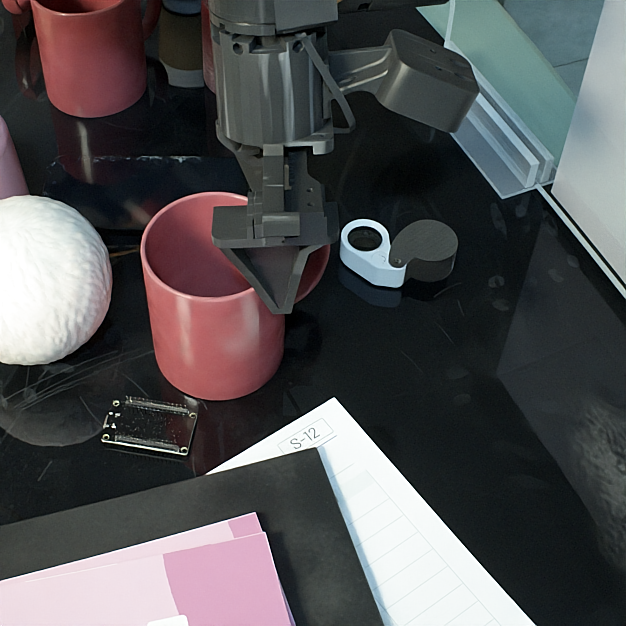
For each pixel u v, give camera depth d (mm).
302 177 493
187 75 799
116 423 591
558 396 623
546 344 648
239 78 478
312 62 480
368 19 856
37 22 710
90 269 575
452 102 492
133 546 532
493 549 556
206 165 722
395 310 659
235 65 475
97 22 696
